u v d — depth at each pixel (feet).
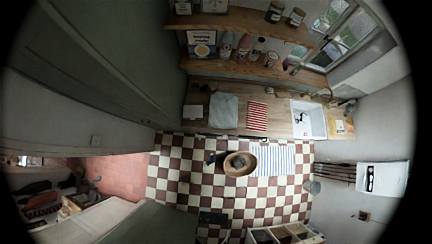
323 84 3.249
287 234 3.858
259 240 3.823
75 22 0.371
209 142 6.307
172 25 1.391
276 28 1.371
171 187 5.662
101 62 0.689
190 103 3.787
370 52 1.350
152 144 6.117
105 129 2.848
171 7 1.645
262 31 1.338
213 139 6.348
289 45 2.125
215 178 5.778
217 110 3.487
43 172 3.351
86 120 2.180
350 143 3.514
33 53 0.353
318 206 4.463
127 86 1.087
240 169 5.838
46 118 1.161
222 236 4.835
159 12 1.350
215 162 6.014
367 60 1.526
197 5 1.544
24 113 0.695
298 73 3.353
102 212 3.527
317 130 3.864
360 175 2.273
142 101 1.546
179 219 4.476
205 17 1.423
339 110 3.638
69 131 1.707
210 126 3.338
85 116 2.144
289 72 3.303
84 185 4.972
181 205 5.389
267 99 3.791
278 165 5.833
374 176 1.637
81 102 1.857
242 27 1.351
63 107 1.538
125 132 3.811
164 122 3.443
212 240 4.773
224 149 6.188
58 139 1.427
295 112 4.445
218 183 5.702
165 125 4.137
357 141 3.129
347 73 2.371
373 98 2.347
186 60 2.461
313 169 5.641
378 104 2.103
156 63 1.609
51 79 0.867
